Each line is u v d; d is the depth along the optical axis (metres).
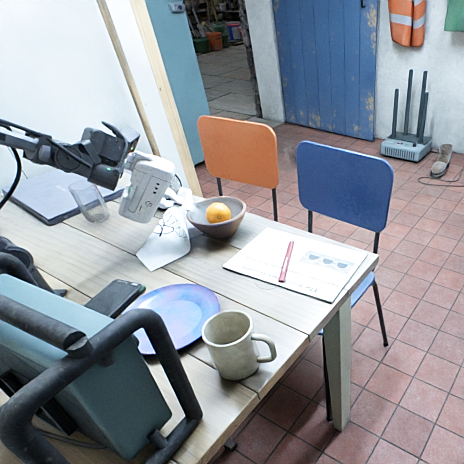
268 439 1.352
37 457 0.354
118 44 1.286
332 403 1.265
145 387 0.486
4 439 0.328
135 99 1.399
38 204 1.085
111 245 0.959
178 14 2.529
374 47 2.965
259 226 1.009
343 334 1.017
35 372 0.434
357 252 0.898
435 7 2.710
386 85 3.221
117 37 1.276
